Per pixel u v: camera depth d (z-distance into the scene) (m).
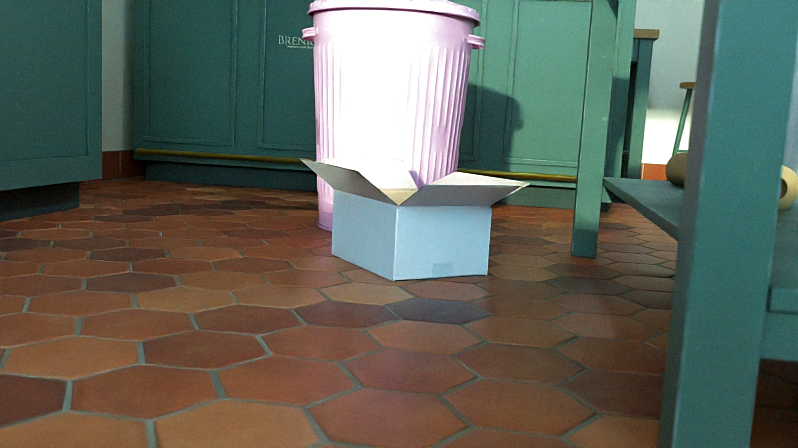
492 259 1.792
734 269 0.597
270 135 3.103
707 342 0.607
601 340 1.151
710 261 0.599
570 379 0.969
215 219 2.204
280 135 3.096
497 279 1.563
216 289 1.348
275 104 3.083
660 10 4.715
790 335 0.604
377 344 1.070
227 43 3.082
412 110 1.978
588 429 0.807
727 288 0.599
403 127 1.980
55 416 0.766
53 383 0.856
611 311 1.338
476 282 1.524
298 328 1.128
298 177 3.158
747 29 0.573
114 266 1.492
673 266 1.827
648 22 4.735
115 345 1.004
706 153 0.589
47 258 1.535
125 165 3.270
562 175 2.878
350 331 1.127
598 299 1.429
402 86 1.958
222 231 2.003
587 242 1.883
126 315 1.148
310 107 3.061
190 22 3.096
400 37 1.931
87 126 2.198
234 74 3.085
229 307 1.227
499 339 1.128
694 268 0.602
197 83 3.125
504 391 0.908
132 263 1.533
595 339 1.155
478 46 2.184
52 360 0.932
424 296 1.376
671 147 4.808
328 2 1.973
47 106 2.012
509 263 1.751
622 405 0.882
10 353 0.950
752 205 0.589
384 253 1.513
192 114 3.145
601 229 2.441
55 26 2.021
